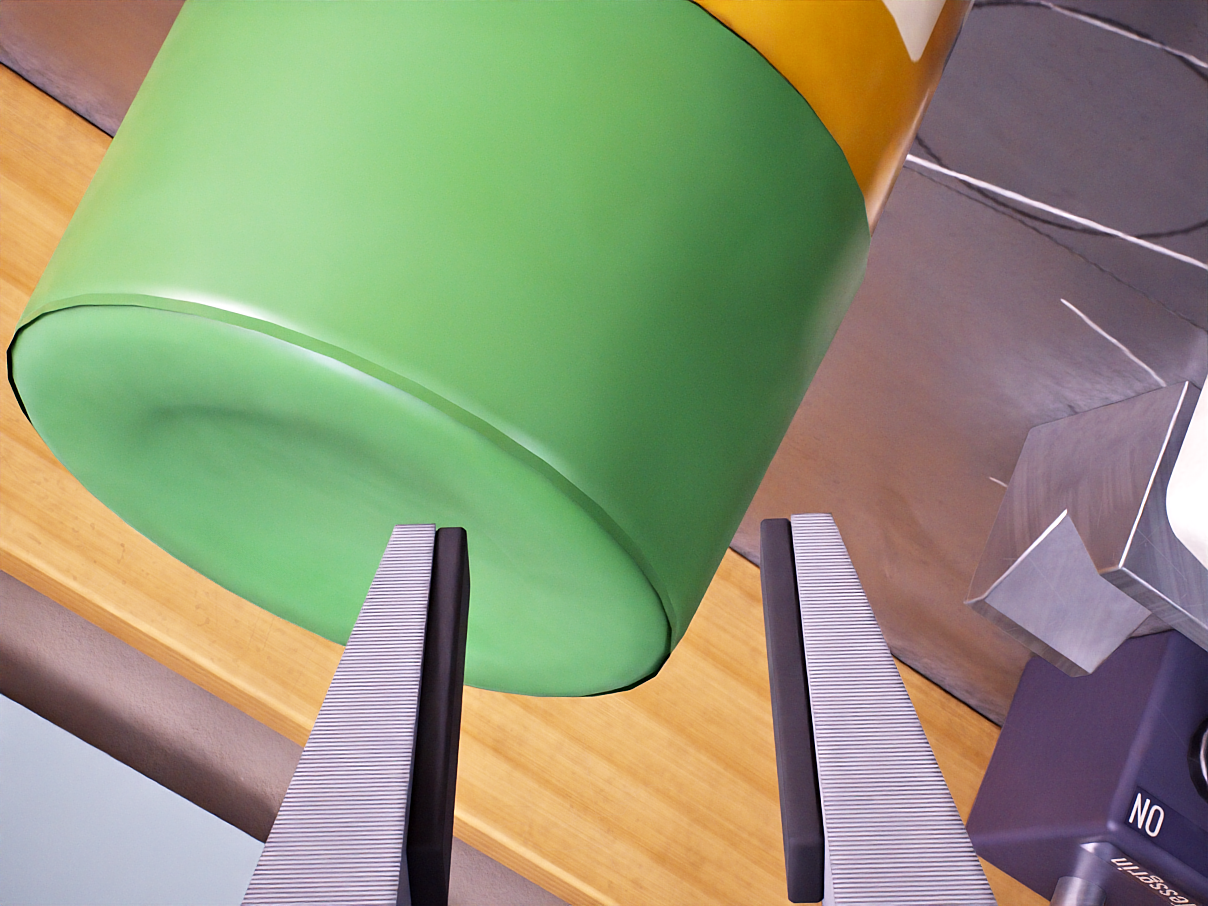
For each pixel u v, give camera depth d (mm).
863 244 237
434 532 173
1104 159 477
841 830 145
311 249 205
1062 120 472
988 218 508
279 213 207
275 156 210
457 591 167
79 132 617
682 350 215
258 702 616
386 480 217
